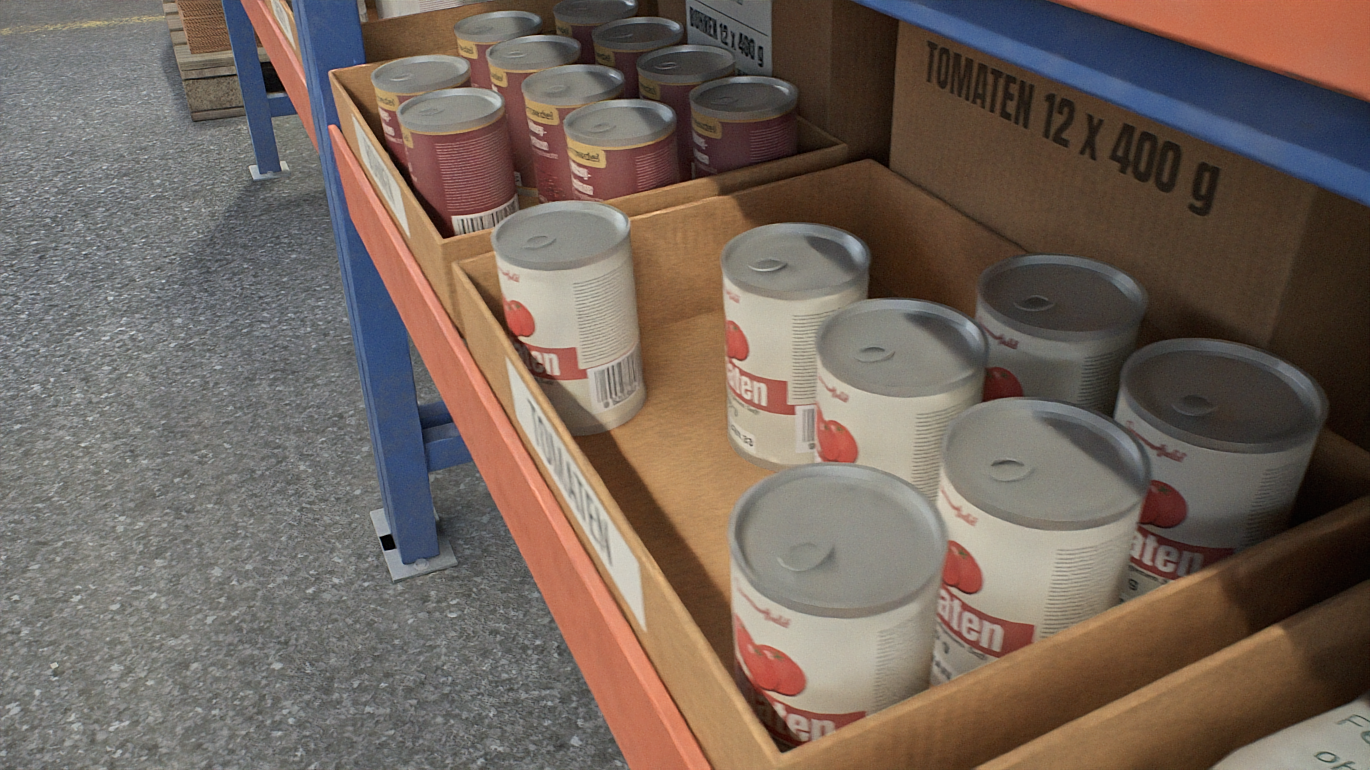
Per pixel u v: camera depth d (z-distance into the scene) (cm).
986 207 62.2
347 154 91.1
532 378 51.3
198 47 254.1
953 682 35.0
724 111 71.3
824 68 74.4
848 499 38.9
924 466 46.2
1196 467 41.0
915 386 43.8
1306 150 13.7
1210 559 43.0
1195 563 43.3
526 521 57.3
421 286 70.9
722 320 70.5
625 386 60.6
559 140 77.1
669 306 69.7
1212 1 13.4
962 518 39.3
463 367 62.6
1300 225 44.3
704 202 66.9
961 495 38.9
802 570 36.0
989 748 37.9
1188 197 48.8
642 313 69.1
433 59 85.2
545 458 52.2
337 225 107.8
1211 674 35.4
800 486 39.6
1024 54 17.8
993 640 40.9
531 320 57.2
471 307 59.7
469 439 69.1
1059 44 17.0
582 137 68.9
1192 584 38.3
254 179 225.9
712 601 49.6
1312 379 42.8
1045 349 47.5
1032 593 39.0
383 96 80.6
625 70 86.4
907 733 35.0
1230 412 42.0
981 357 45.3
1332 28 12.1
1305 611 36.8
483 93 77.6
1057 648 36.4
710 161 74.0
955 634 42.3
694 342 68.4
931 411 44.6
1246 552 39.2
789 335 52.4
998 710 36.8
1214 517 42.0
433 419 124.6
